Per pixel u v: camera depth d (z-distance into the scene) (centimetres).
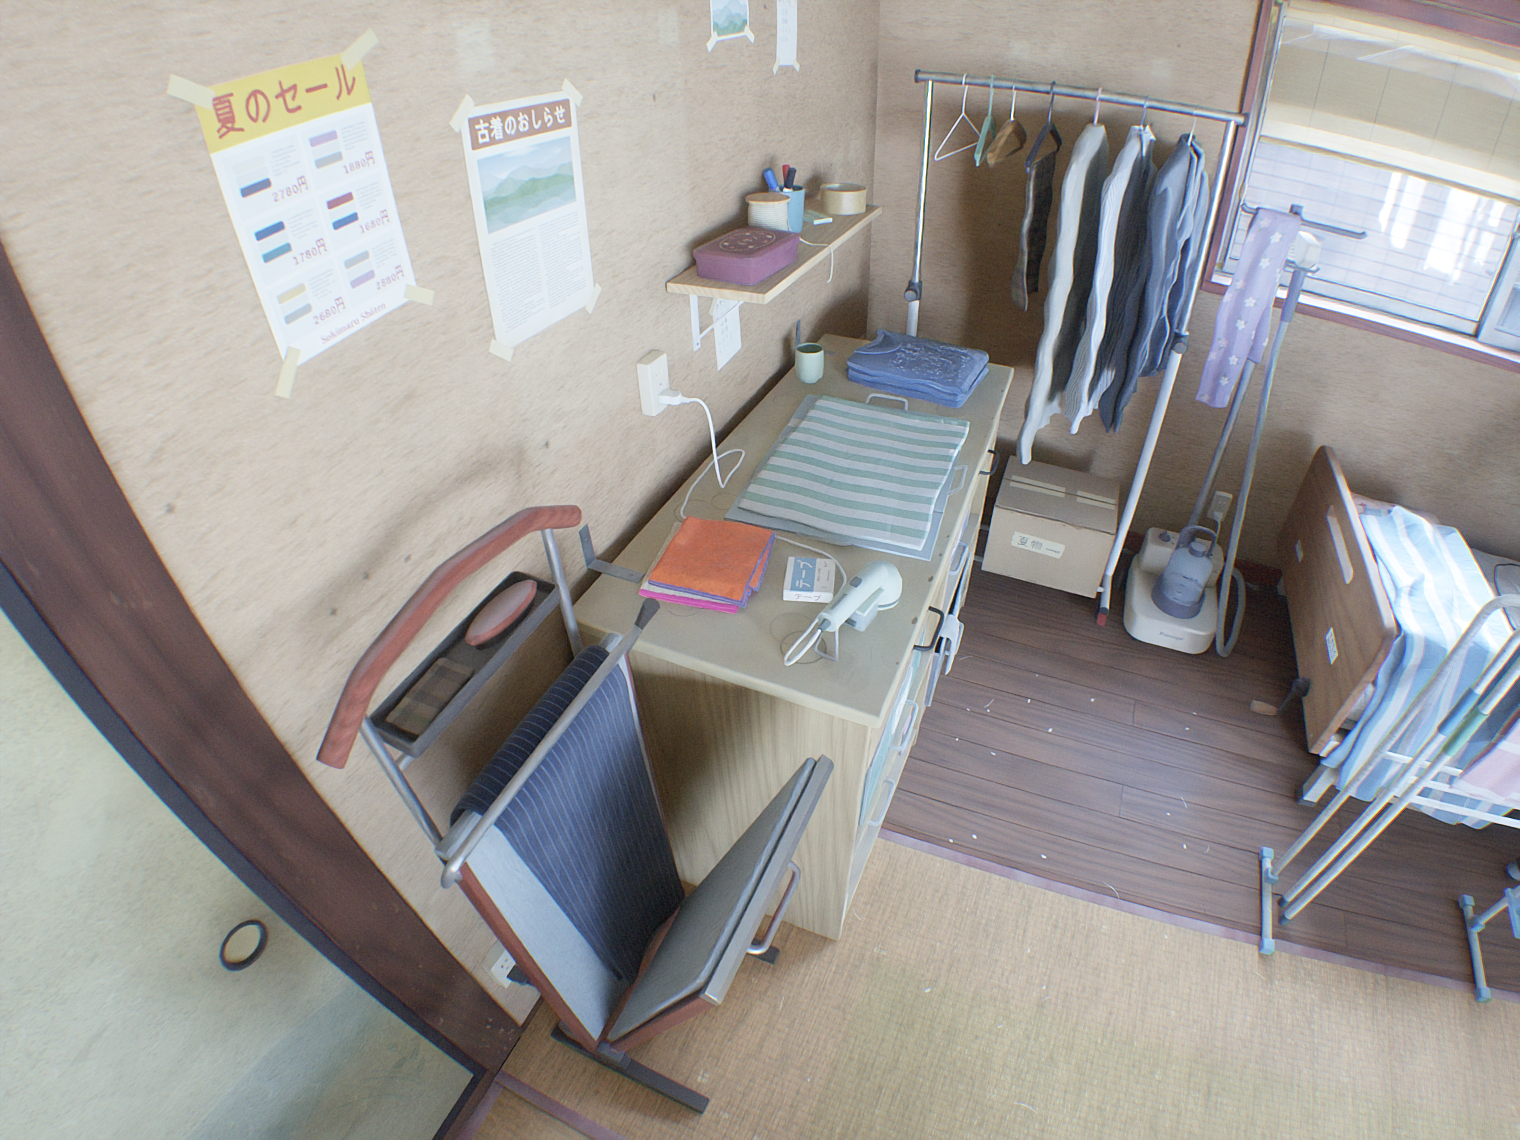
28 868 45.4
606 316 108.3
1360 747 146.1
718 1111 119.7
